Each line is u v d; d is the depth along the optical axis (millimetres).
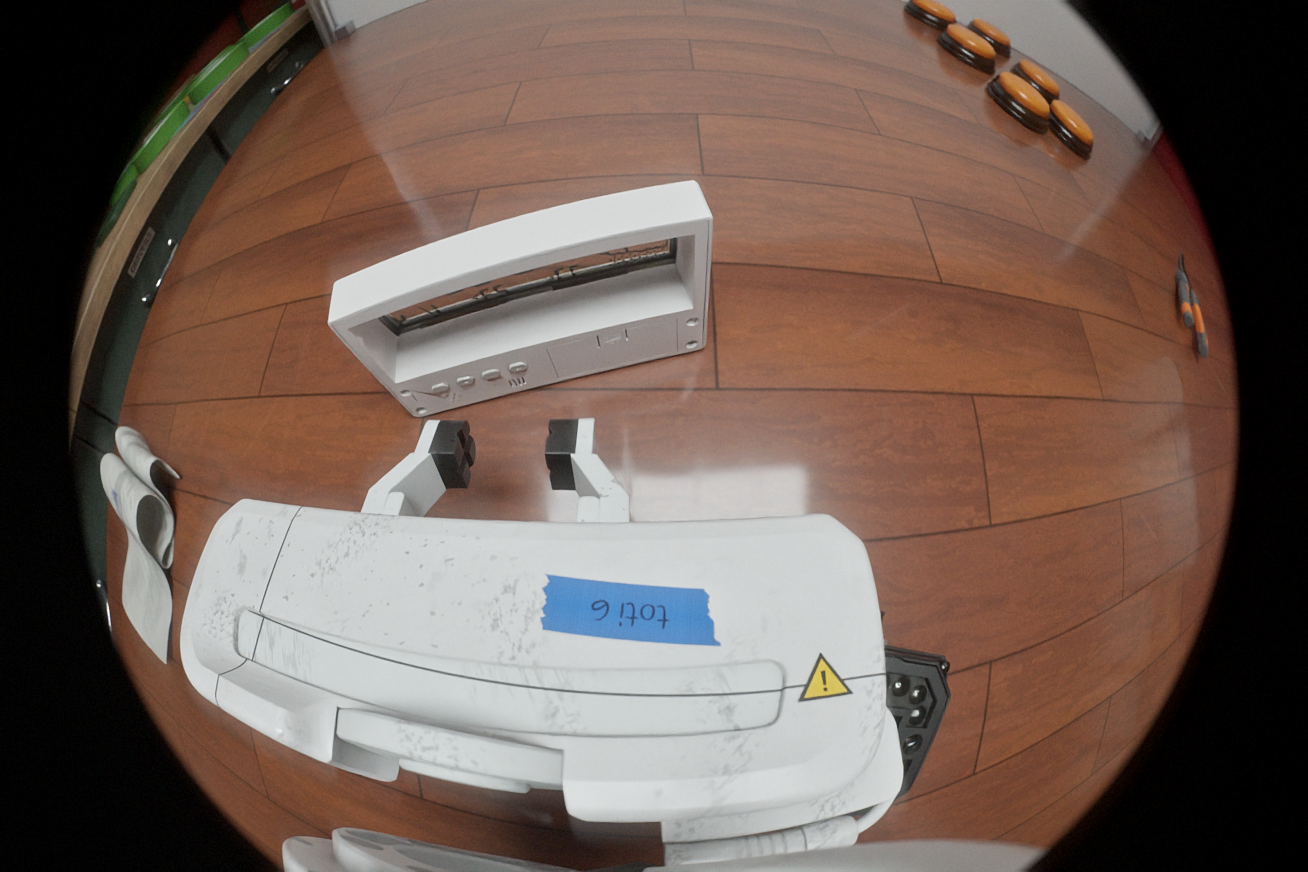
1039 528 185
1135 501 182
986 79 344
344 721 66
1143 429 198
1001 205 260
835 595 101
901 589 182
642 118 282
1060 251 248
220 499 200
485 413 214
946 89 318
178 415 221
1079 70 376
